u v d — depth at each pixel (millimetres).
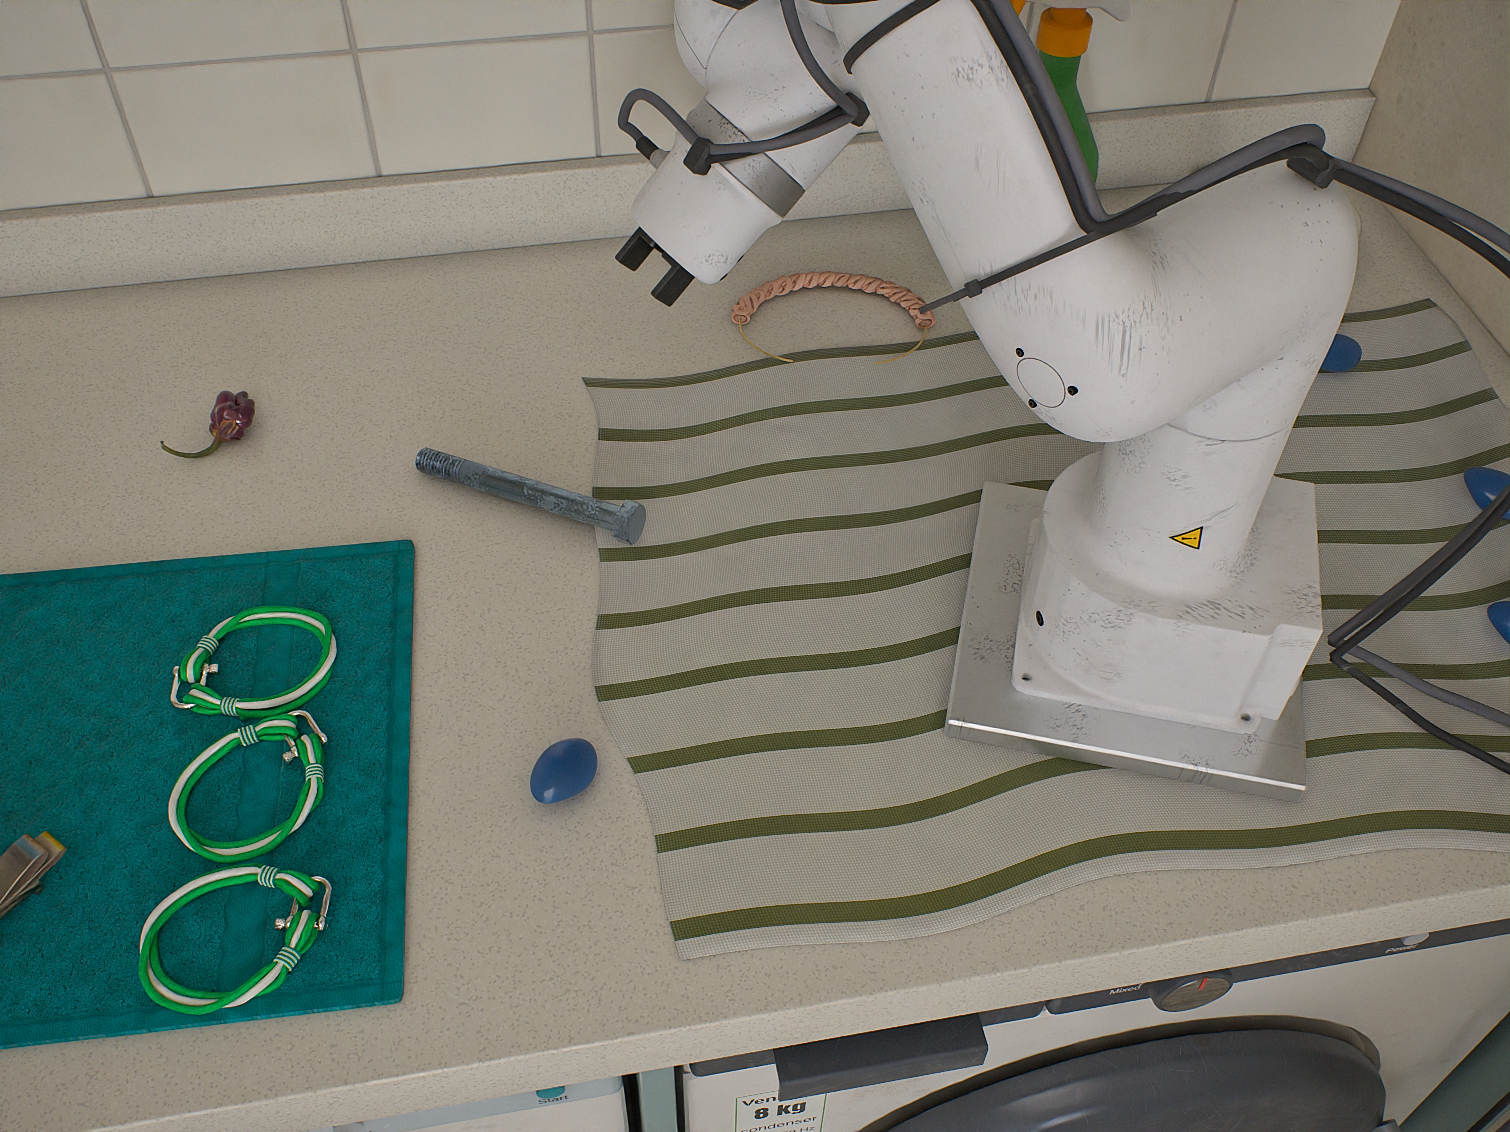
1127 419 548
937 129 527
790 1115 905
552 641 796
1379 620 742
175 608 802
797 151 780
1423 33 1020
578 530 852
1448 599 826
